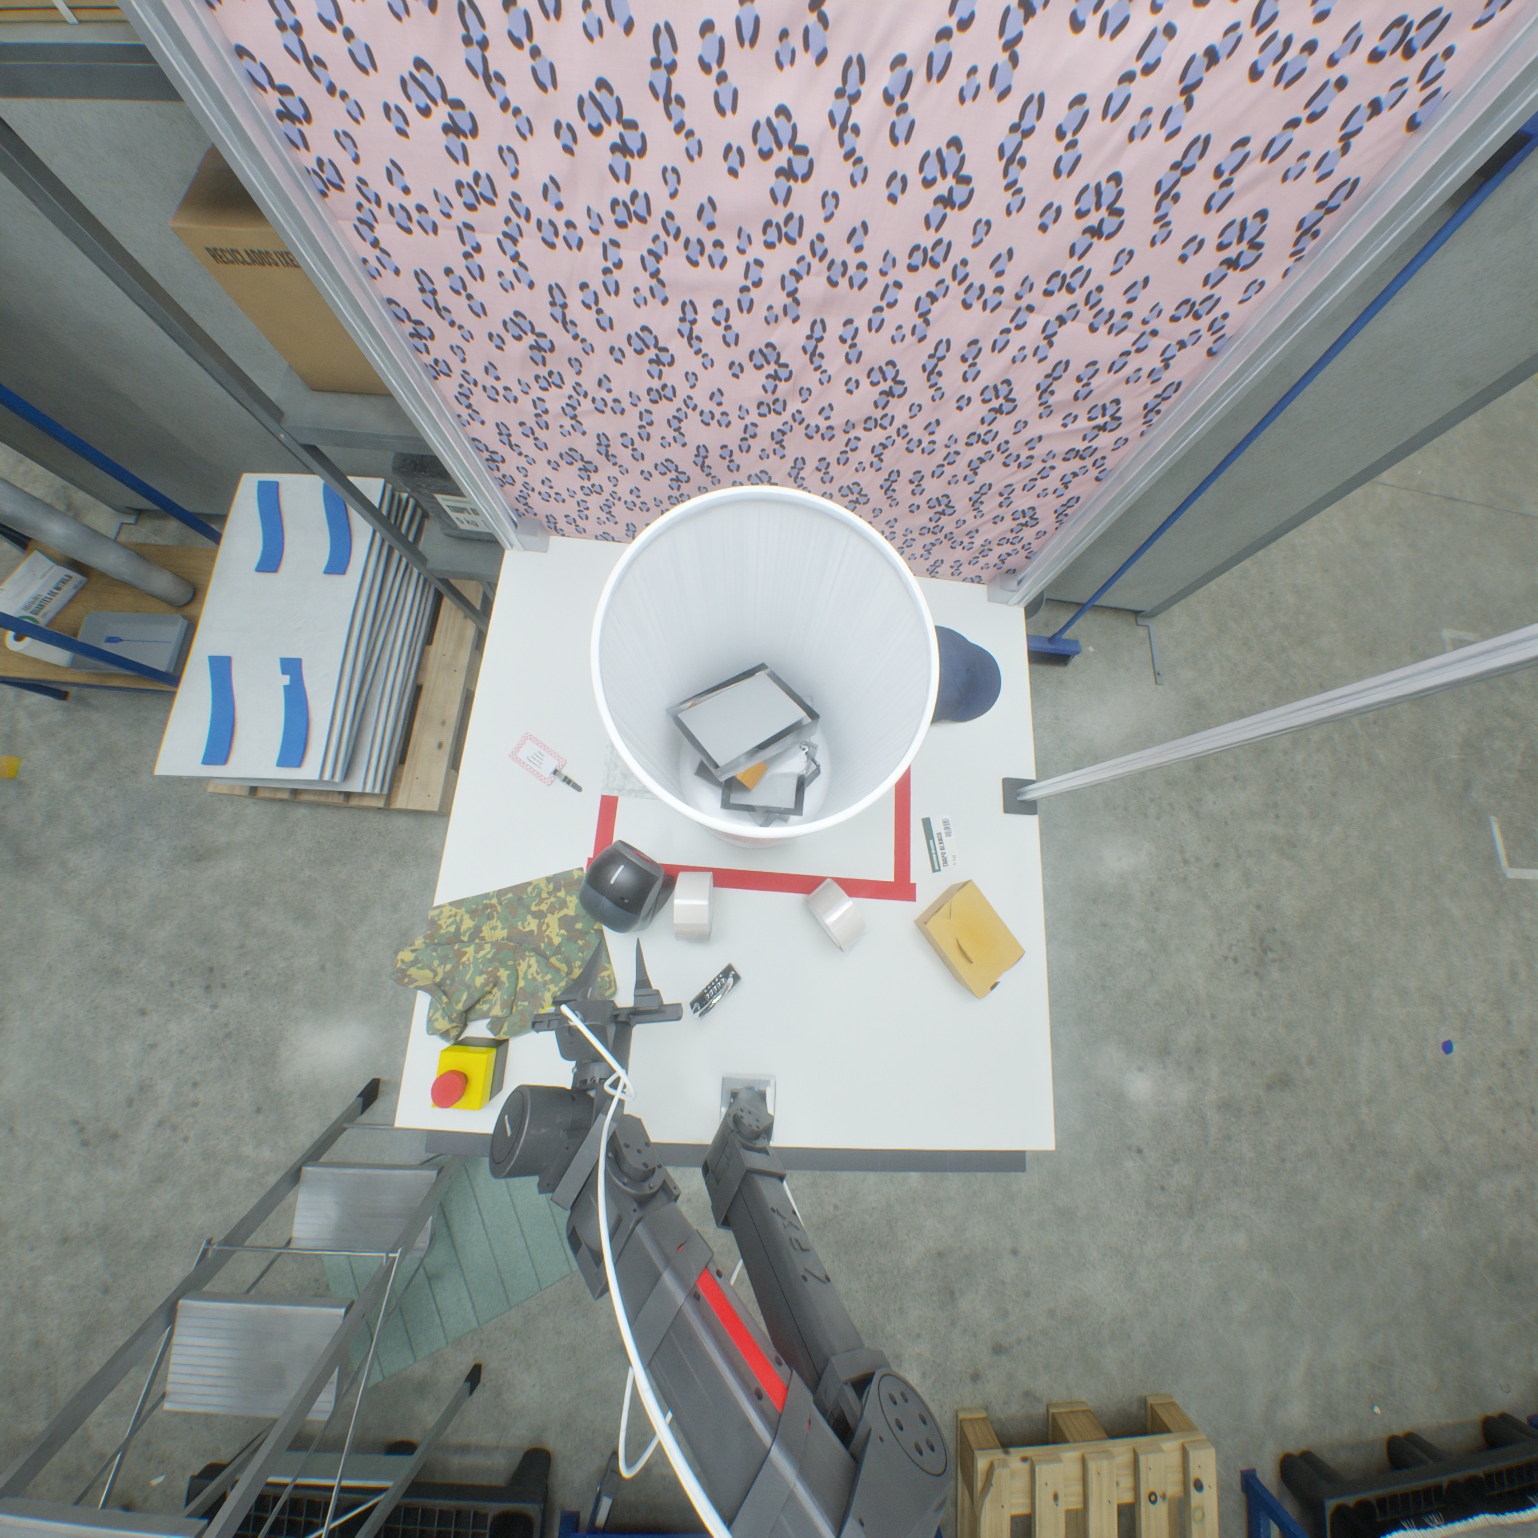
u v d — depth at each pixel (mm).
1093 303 386
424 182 337
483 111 301
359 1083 1248
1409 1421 1266
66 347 964
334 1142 1103
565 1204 319
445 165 328
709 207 346
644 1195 309
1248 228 329
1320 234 326
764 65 278
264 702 1047
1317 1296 1326
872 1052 607
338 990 1291
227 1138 1190
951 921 587
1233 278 358
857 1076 600
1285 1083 1455
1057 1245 1306
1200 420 448
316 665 1075
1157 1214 1343
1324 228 322
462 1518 969
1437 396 897
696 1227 1246
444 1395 1116
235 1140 1191
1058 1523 1046
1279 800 1668
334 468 797
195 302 883
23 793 1318
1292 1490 1176
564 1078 571
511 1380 1136
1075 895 1529
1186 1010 1479
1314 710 320
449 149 319
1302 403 947
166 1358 1073
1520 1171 1452
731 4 256
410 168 329
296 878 1342
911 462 556
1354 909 1603
